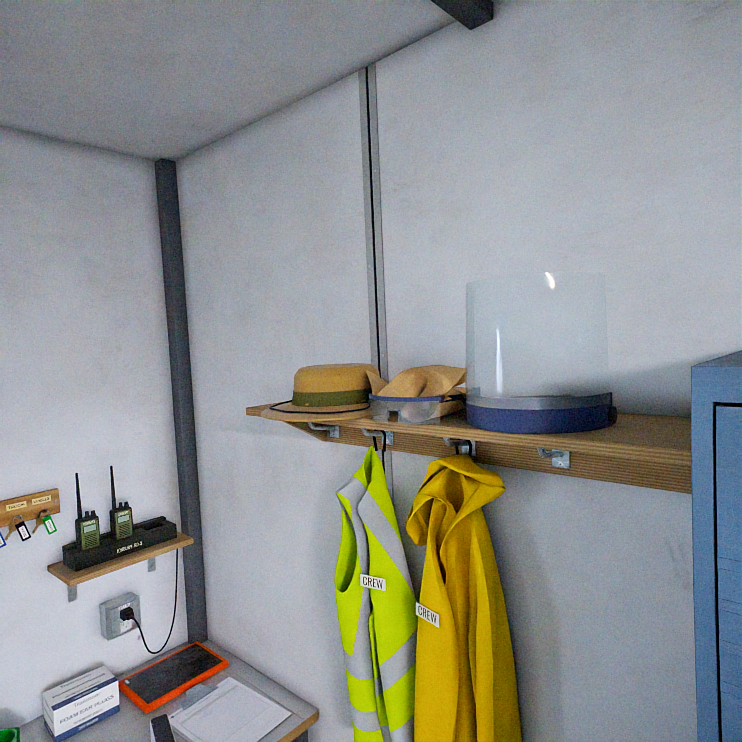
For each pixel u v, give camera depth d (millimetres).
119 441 1713
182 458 1828
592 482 959
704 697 471
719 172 800
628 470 896
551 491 1011
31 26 1034
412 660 1170
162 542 1693
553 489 1008
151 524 1732
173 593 1859
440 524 1075
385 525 1167
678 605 885
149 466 1786
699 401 453
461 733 1055
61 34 1060
